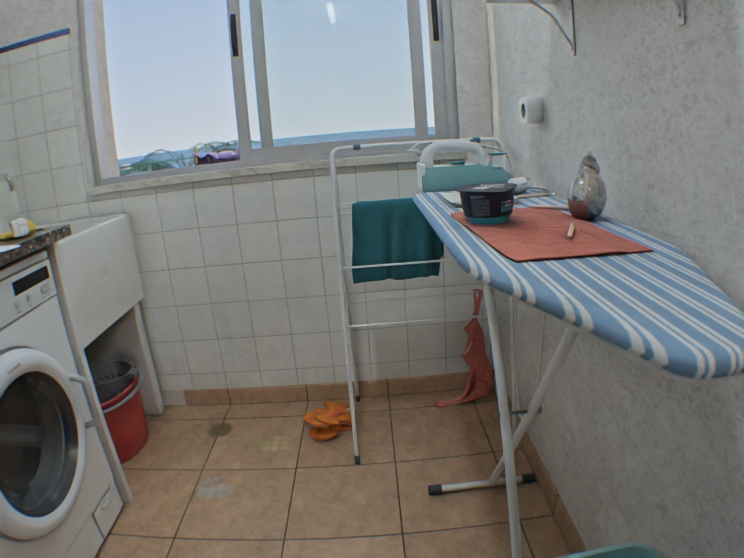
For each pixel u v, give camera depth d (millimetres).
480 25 1613
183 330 1909
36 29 1538
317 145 1758
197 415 1929
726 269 570
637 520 815
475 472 1501
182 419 1901
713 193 584
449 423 1782
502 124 1585
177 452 1682
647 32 678
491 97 1679
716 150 564
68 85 1610
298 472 1563
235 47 1639
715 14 509
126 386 1698
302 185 1760
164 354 1938
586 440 1074
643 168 763
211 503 1419
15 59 1562
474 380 1918
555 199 1067
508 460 968
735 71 498
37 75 1589
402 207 1503
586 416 1074
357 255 1553
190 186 1745
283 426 1834
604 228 767
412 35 1652
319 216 1795
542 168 1260
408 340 1947
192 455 1665
